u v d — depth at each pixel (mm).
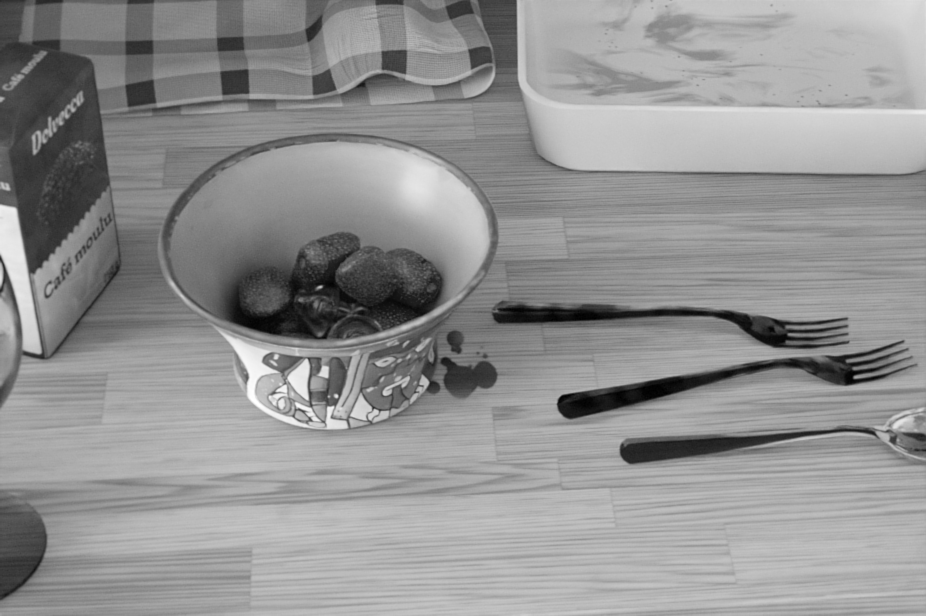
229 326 938
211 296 1004
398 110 1248
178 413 1025
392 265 1014
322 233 1070
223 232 1034
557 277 1126
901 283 1137
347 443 1014
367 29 1256
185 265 992
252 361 990
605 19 1328
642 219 1172
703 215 1178
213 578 939
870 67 1302
